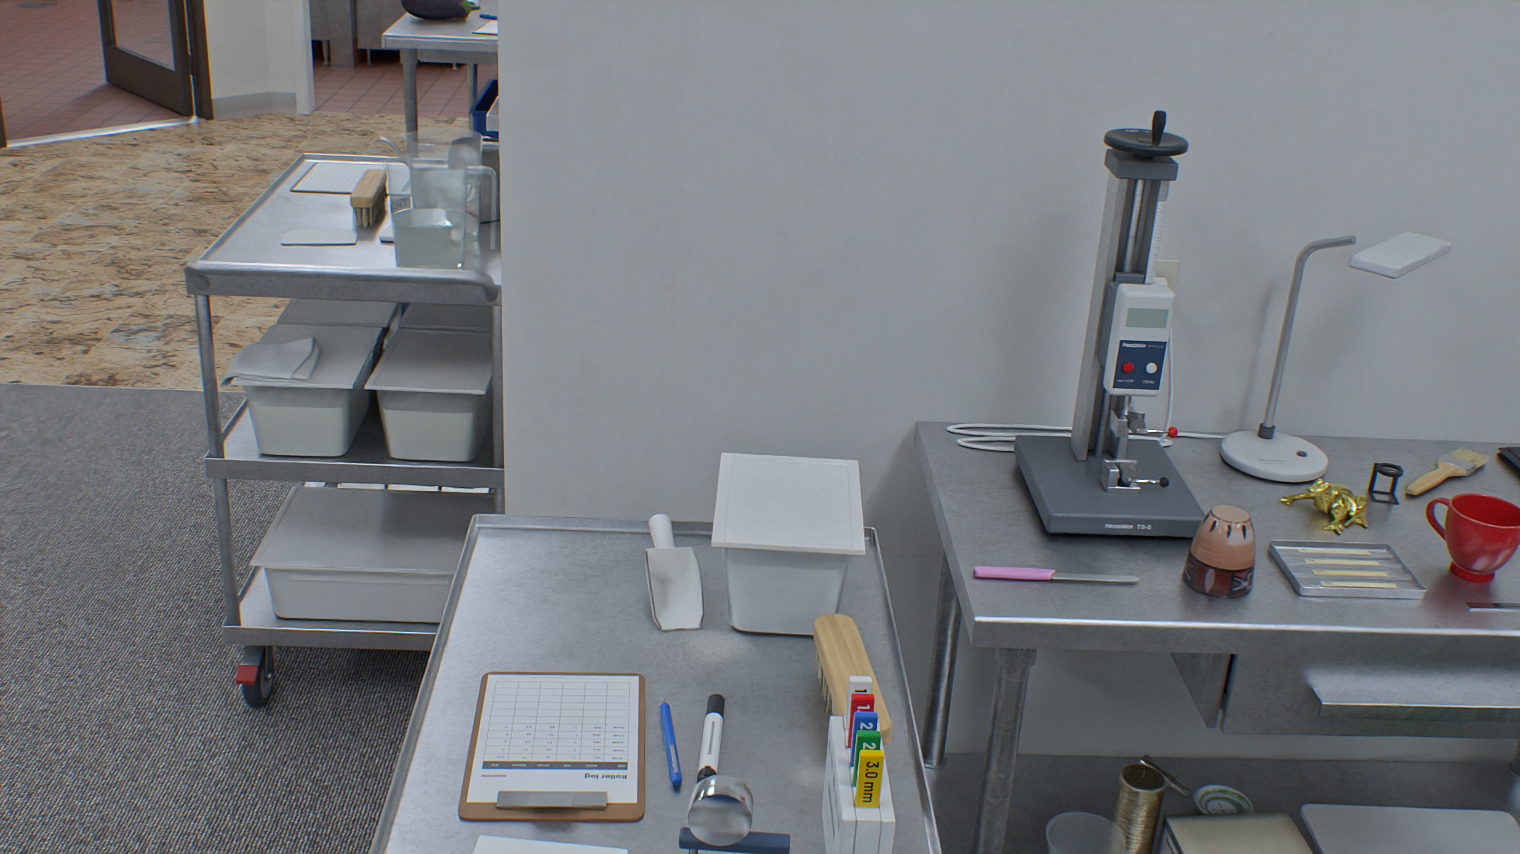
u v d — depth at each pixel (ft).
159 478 12.616
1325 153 7.512
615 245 7.595
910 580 8.417
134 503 12.194
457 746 4.880
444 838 4.471
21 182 20.244
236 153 22.121
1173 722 8.854
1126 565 6.637
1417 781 8.597
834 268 7.678
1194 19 7.230
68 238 18.196
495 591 5.773
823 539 5.416
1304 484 7.492
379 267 8.331
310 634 9.483
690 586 5.812
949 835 7.968
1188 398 8.025
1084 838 8.000
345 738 9.527
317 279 8.558
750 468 5.913
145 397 14.089
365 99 25.707
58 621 10.554
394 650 10.467
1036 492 7.033
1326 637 6.261
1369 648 6.289
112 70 25.575
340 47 27.693
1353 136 7.482
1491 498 6.746
